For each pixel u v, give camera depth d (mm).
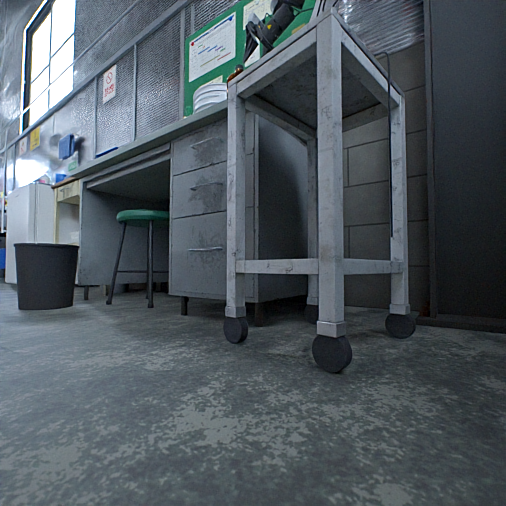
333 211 499
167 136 1084
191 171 1034
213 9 1984
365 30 1366
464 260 980
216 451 284
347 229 1392
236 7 1833
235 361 563
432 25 1055
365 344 688
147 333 797
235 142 700
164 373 496
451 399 397
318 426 330
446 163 1019
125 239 1786
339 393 418
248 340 727
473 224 968
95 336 756
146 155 1212
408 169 1241
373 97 764
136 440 301
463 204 986
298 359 576
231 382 459
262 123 883
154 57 2381
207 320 1002
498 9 941
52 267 1222
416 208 1219
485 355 598
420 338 744
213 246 959
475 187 968
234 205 696
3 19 5319
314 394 415
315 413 360
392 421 340
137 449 286
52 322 941
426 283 1190
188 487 237
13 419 341
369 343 697
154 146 1174
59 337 741
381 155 1309
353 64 597
